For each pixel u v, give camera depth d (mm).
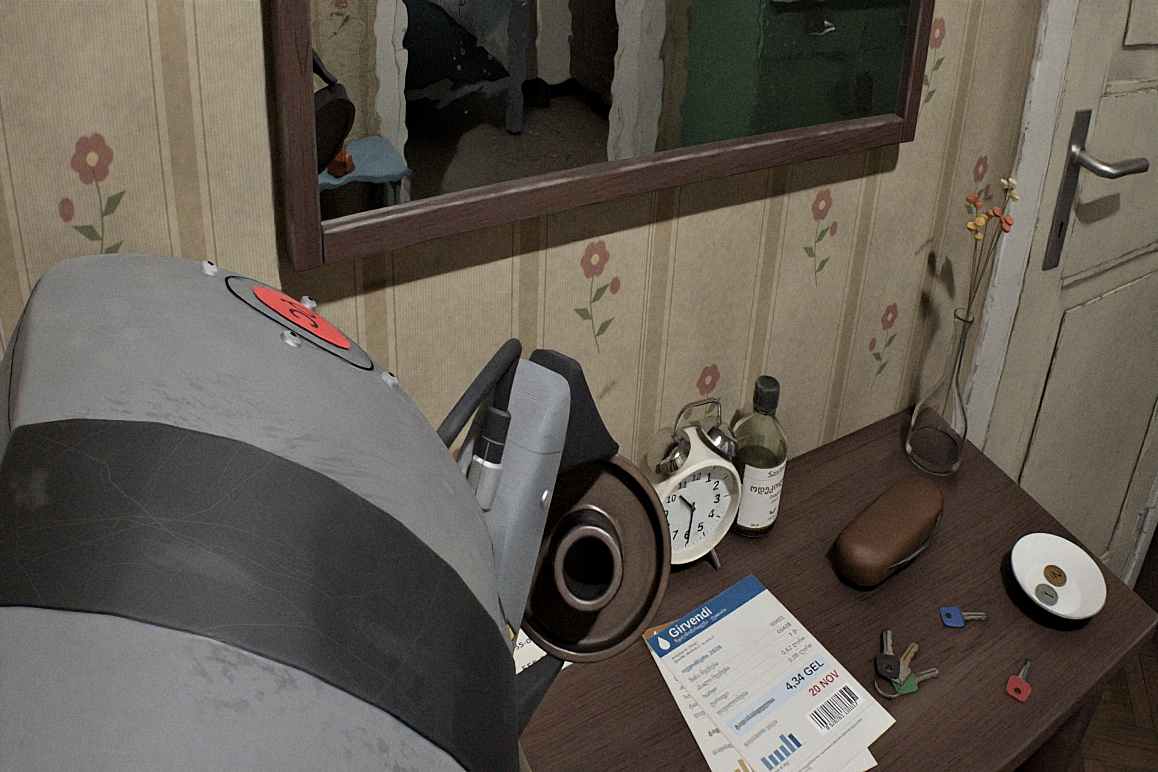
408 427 164
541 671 455
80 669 86
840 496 991
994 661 819
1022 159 1048
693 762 730
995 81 983
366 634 108
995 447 1304
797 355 976
